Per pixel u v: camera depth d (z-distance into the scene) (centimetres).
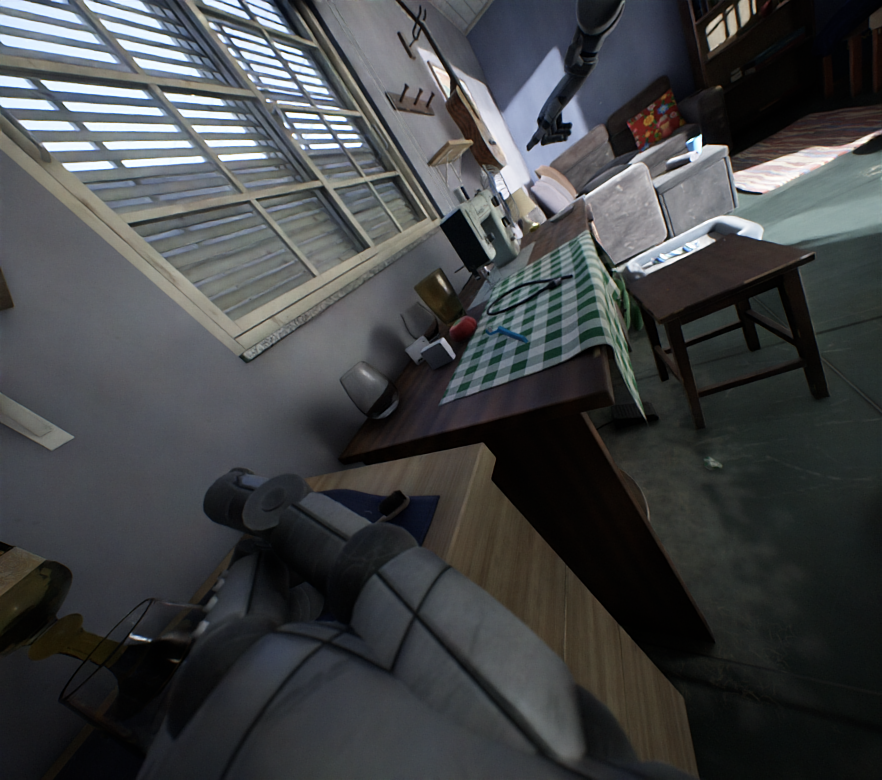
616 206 194.9
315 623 5.3
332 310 71.1
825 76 221.6
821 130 195.1
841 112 196.4
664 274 92.1
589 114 320.7
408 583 5.4
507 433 38.4
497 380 41.1
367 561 6.1
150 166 58.5
